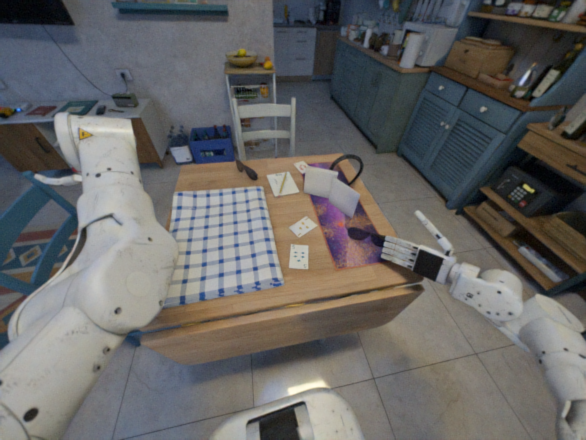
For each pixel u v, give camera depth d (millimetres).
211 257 670
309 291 618
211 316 566
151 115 2037
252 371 1103
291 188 915
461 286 488
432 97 1959
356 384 1079
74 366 183
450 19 1887
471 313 1332
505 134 1442
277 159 1072
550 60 1426
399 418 999
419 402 1039
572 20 1216
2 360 167
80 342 194
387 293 646
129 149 363
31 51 1705
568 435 279
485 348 1204
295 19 4063
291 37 3806
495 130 1490
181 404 1010
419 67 1983
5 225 665
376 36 2397
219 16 1758
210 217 782
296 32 3769
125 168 340
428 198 2049
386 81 2199
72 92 1936
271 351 1165
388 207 1950
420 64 1962
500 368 1142
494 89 1507
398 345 1202
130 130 369
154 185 2064
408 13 2559
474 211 1784
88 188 311
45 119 1706
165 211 1839
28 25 1606
